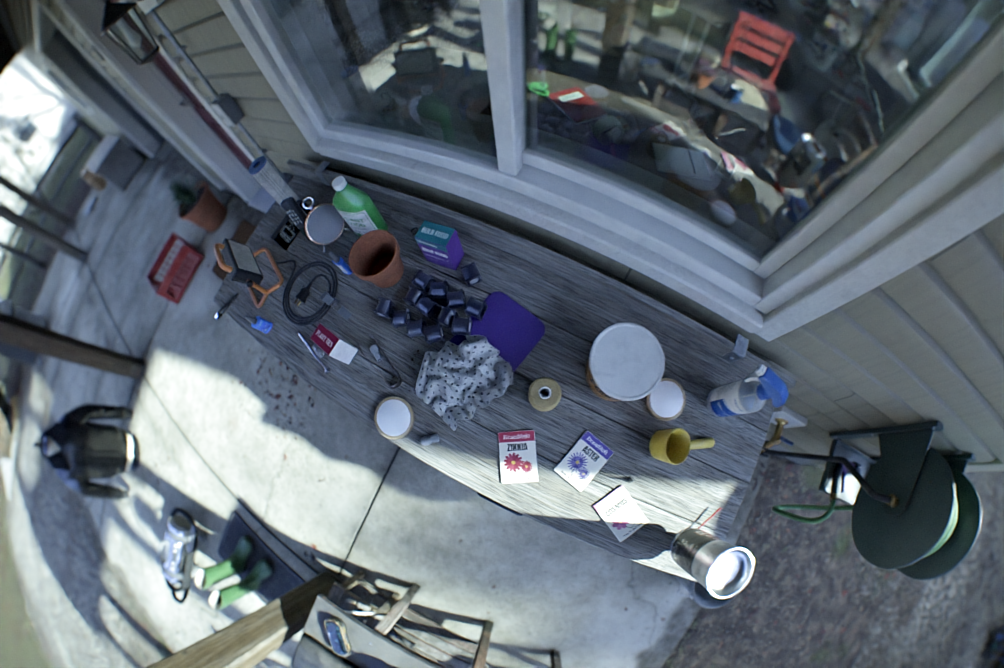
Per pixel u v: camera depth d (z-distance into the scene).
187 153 1.598
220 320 1.803
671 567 0.676
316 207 0.814
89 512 1.375
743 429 0.754
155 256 2.011
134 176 2.448
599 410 0.781
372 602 1.380
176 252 1.994
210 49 0.519
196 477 1.531
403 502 1.527
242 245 0.808
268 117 0.792
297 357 0.829
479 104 1.119
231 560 1.278
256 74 0.601
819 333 0.572
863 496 0.659
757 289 0.633
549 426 0.775
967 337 0.279
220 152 1.577
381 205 0.940
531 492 0.738
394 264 0.782
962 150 0.139
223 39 0.458
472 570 1.437
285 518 1.490
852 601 1.205
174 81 0.946
